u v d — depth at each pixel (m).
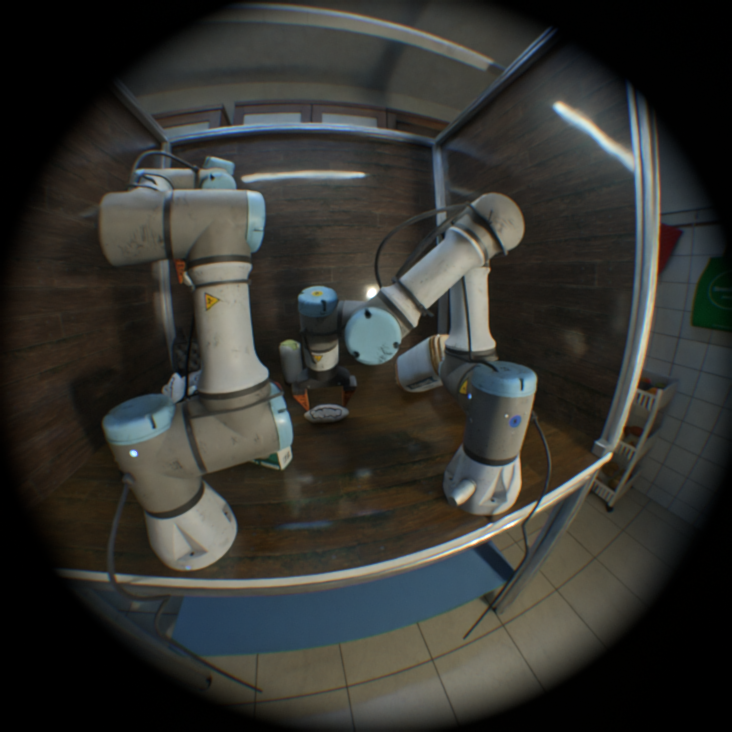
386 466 0.431
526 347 0.632
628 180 0.264
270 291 0.880
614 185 0.293
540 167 0.447
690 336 0.701
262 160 0.728
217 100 0.922
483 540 0.307
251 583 0.208
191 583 0.189
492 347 0.380
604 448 0.347
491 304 0.764
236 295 0.232
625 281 0.325
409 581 0.630
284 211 0.811
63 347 0.312
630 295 0.320
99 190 0.361
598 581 0.580
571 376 0.485
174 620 0.514
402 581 0.632
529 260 0.573
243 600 0.526
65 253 0.301
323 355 0.428
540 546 0.484
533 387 0.269
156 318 0.714
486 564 0.648
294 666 0.457
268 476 0.396
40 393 0.251
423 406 0.660
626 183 0.269
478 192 0.707
